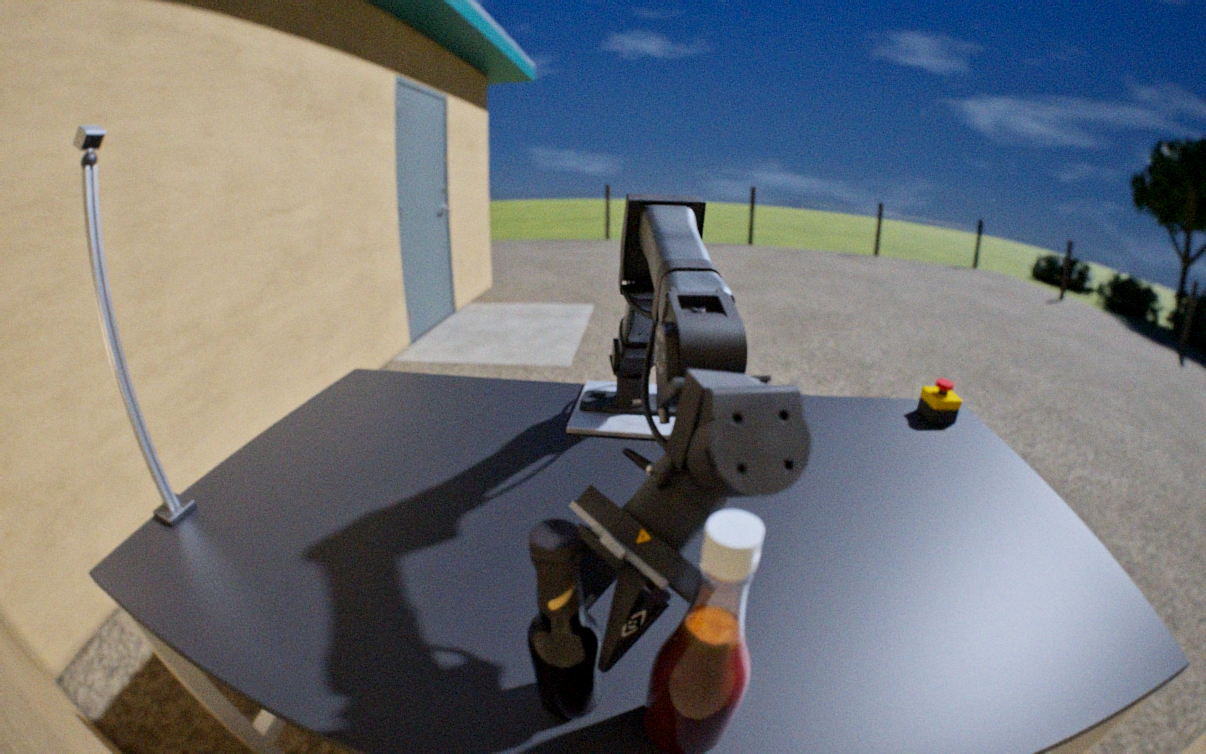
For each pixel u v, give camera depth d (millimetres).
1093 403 2328
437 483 637
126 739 434
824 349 3387
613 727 309
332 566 457
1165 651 194
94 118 695
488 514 579
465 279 4483
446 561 492
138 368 1070
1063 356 3350
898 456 696
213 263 1428
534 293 5021
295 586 416
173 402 1243
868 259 9083
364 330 2709
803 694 326
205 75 1138
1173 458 1482
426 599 433
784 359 3170
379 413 833
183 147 1144
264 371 1799
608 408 833
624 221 517
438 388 951
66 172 647
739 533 219
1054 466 1693
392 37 2483
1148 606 266
